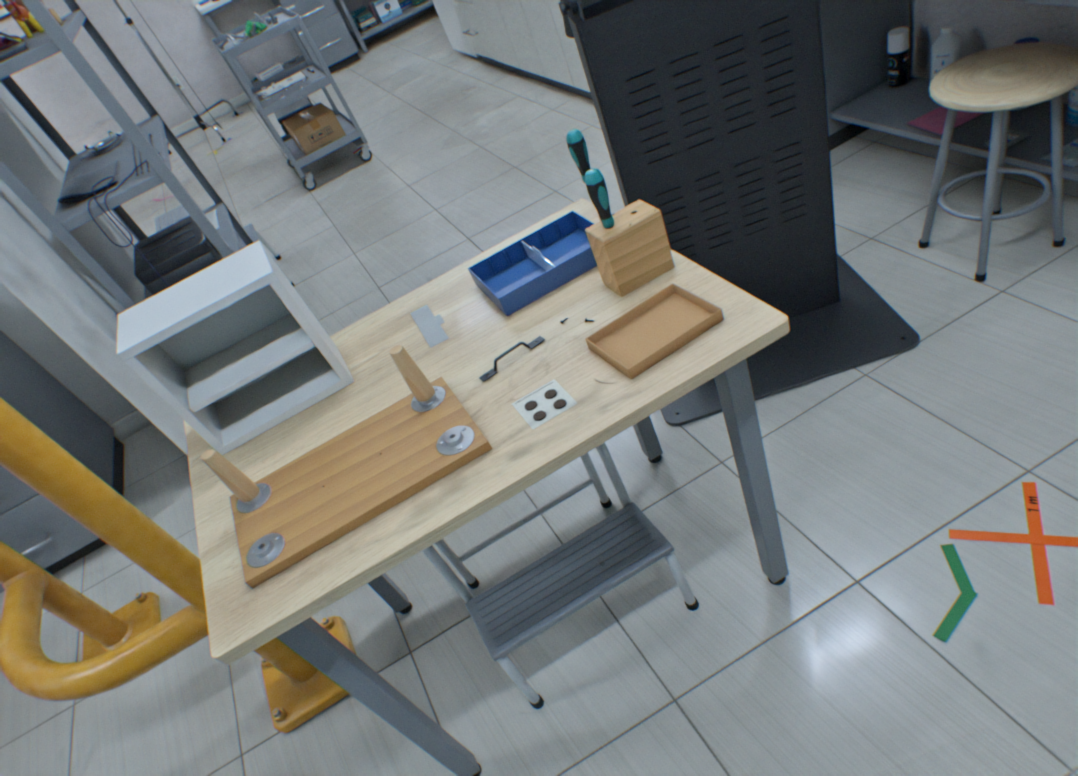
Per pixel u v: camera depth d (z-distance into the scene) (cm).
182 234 247.8
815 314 207.2
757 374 197.8
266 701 175.8
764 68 159.7
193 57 622.8
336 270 339.2
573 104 389.7
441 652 169.2
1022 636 130.7
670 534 171.6
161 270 237.1
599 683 151.0
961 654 131.9
